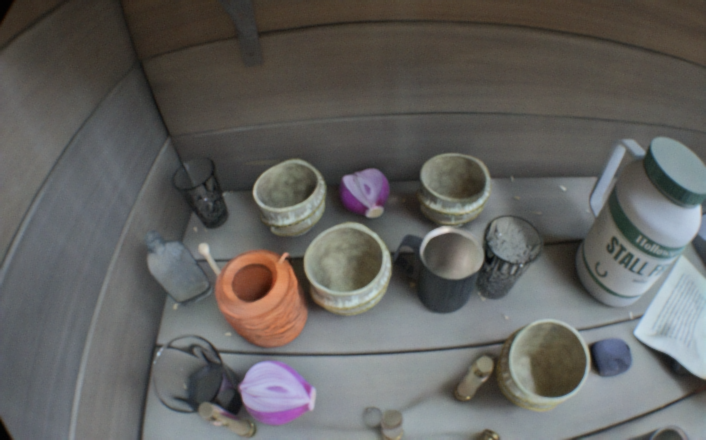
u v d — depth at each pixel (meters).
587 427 0.335
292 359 0.413
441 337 0.427
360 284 0.472
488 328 0.430
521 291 0.460
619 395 0.353
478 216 0.543
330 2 0.373
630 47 0.400
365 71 0.449
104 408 0.291
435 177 0.536
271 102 0.476
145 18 0.350
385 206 0.560
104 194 0.350
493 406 0.367
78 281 0.293
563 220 0.533
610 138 0.534
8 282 0.190
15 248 0.204
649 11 0.348
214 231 0.540
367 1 0.374
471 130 0.528
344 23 0.399
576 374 0.330
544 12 0.377
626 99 0.469
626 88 0.454
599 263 0.410
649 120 0.497
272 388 0.347
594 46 0.406
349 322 0.443
